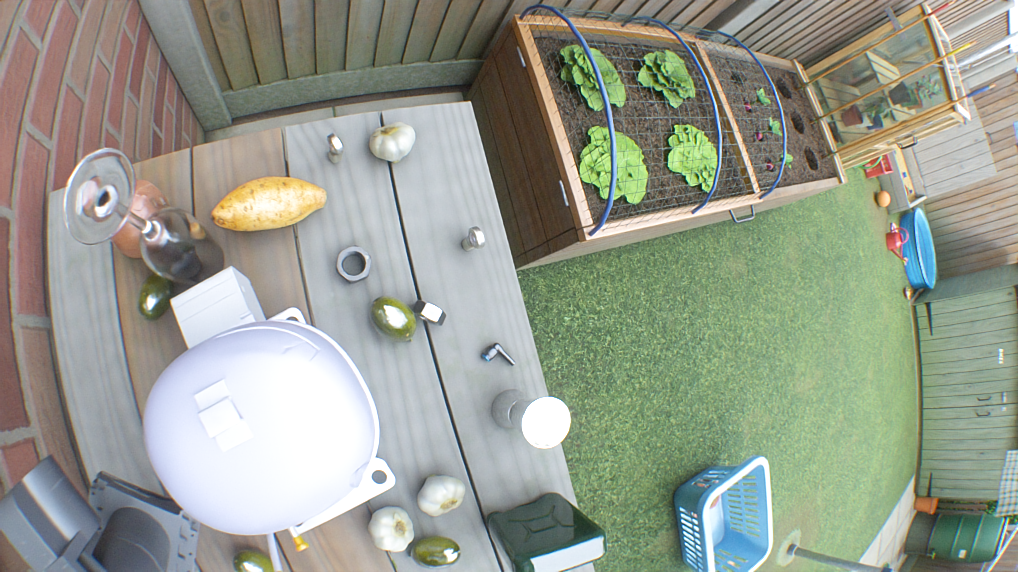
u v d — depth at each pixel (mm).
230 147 387
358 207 428
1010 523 1600
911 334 2602
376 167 442
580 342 1429
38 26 224
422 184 457
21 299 229
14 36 180
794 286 1923
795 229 2012
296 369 236
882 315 2354
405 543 348
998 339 1753
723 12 1280
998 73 1714
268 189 353
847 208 2338
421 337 427
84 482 254
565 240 1029
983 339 1903
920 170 2831
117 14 446
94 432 272
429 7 996
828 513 1823
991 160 2042
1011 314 1633
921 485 2367
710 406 1584
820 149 1586
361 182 434
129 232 279
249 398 218
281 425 223
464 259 458
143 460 291
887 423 2235
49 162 299
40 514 91
